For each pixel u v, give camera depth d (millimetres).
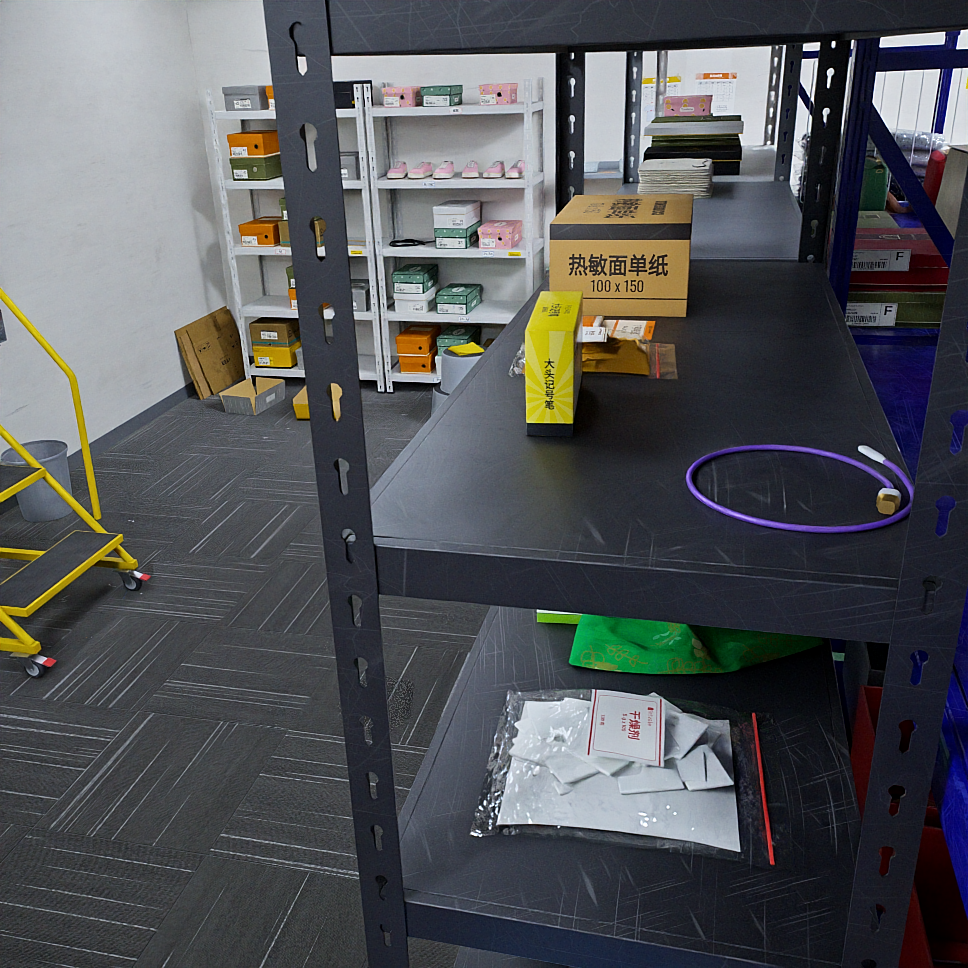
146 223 5342
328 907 2279
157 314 5498
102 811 2603
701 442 798
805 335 1085
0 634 3447
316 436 624
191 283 5830
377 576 659
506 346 1087
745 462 756
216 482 4648
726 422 839
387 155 5623
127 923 2260
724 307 1217
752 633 1090
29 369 4506
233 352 6189
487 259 5762
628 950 740
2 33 4227
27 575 3317
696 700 1001
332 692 3055
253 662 3225
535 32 501
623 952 742
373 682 693
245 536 4098
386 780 727
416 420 5362
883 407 1232
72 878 2393
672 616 617
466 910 765
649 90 5193
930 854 1131
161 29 5378
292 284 5712
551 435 823
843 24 468
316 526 4164
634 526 660
